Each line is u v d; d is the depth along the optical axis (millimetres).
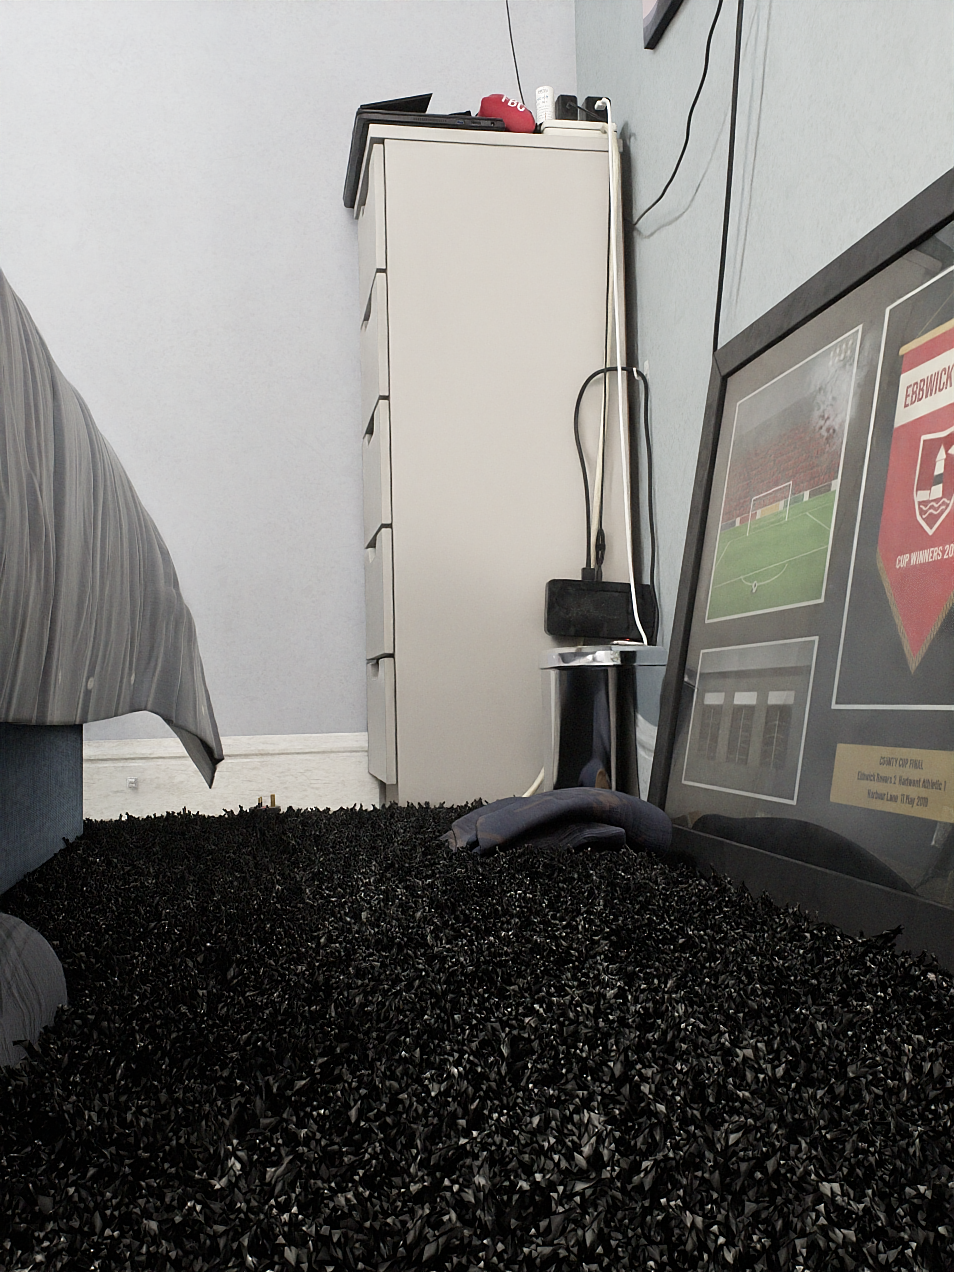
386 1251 370
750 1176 445
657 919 932
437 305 1970
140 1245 391
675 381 1861
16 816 1150
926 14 1164
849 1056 585
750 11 1570
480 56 2380
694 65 1769
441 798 1922
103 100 2246
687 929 818
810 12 1403
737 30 1510
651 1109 512
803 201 1423
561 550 1982
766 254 1526
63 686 1177
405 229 1968
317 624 2257
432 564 1942
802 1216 398
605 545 1966
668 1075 552
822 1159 457
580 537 1989
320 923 948
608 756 1718
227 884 1117
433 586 1941
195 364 2246
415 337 1960
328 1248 360
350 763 2232
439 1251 366
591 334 2013
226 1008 668
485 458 1968
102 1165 464
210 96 2282
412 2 2362
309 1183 449
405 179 1973
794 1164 451
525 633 1963
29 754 1216
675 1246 389
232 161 2281
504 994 713
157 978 760
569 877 1116
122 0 2264
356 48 2337
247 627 2234
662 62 1906
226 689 2221
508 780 1943
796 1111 507
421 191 1976
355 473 2287
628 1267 368
